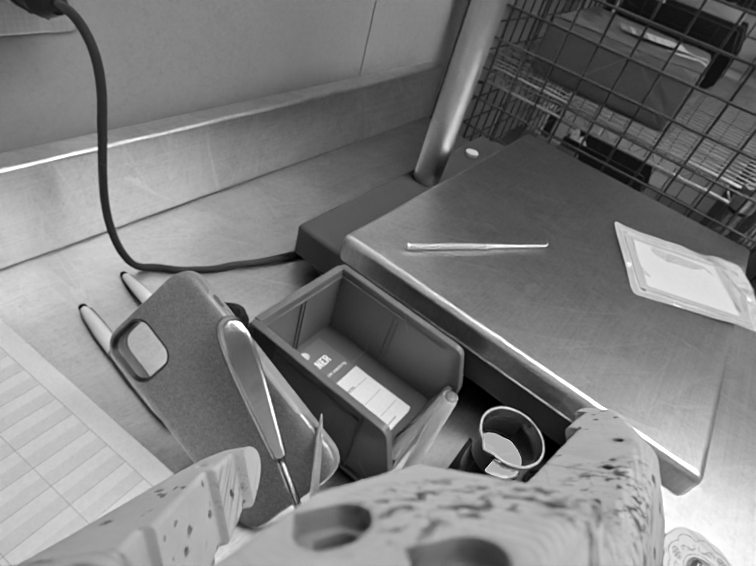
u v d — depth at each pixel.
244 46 0.562
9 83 0.400
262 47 0.583
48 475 0.319
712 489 0.451
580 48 0.842
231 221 0.549
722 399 0.545
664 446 0.361
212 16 0.509
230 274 0.490
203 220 0.538
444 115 0.557
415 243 0.454
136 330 0.416
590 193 0.643
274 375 0.308
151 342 0.411
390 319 0.415
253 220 0.560
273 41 0.591
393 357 0.434
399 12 0.754
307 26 0.621
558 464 0.069
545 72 0.889
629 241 0.568
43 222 0.430
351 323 0.447
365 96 0.709
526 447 0.432
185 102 0.541
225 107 0.542
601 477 0.064
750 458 0.492
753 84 2.585
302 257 0.512
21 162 0.392
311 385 0.350
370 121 0.757
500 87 0.897
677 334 0.466
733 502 0.447
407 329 0.409
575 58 0.852
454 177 0.580
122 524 0.072
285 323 0.391
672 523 0.415
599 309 0.463
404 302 0.438
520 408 0.430
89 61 0.439
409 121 0.857
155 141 0.473
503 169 0.629
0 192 0.388
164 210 0.534
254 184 0.611
